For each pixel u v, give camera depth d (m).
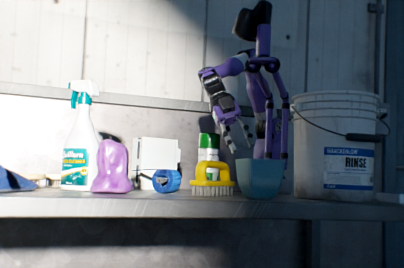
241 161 1.011
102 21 1.487
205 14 1.603
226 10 1.630
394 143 1.803
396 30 1.841
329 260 1.692
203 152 1.322
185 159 1.544
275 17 1.690
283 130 1.247
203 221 1.549
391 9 1.840
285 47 1.695
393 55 1.829
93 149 1.041
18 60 1.399
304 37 1.723
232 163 1.597
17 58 1.399
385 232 1.763
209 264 1.546
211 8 1.612
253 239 1.603
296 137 1.178
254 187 0.974
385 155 1.787
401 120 2.040
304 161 1.139
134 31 1.518
